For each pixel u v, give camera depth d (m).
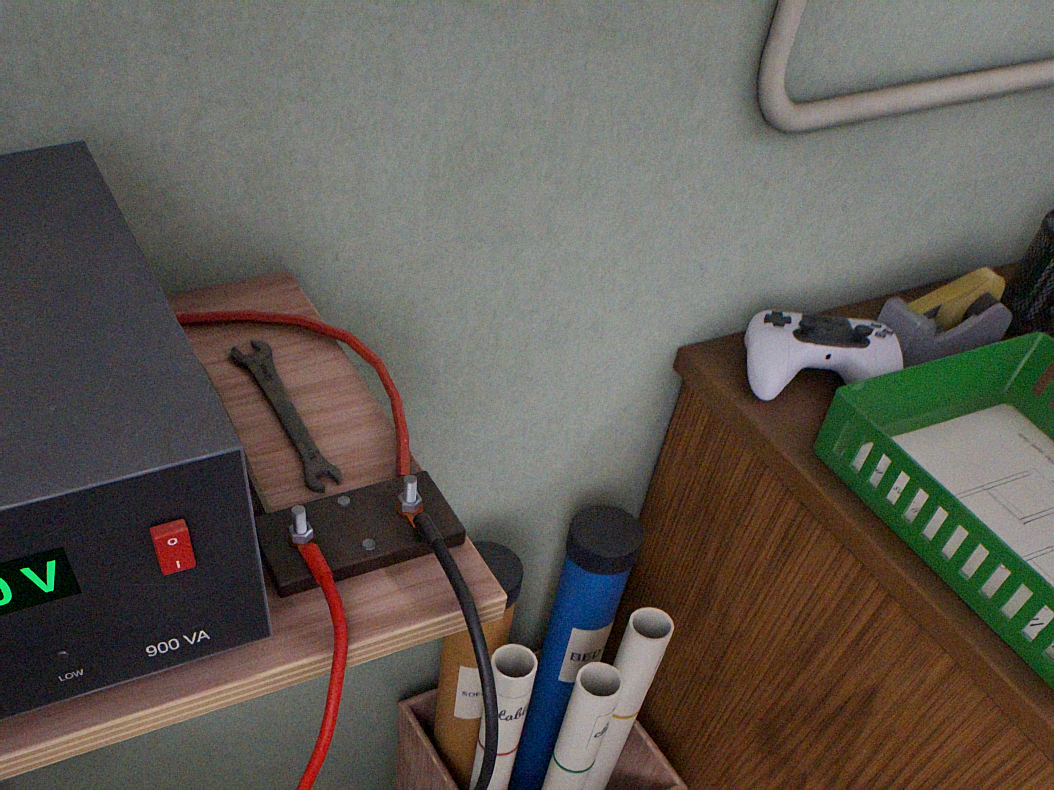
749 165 0.774
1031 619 0.680
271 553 0.507
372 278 0.718
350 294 0.722
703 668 1.092
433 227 0.704
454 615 0.503
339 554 0.507
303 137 0.612
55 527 0.364
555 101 0.662
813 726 0.940
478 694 1.045
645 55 0.661
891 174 0.845
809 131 0.770
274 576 0.498
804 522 0.853
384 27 0.578
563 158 0.701
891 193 0.864
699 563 1.028
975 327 0.884
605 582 0.966
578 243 0.769
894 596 0.765
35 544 0.366
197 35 0.542
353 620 0.497
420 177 0.667
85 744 0.463
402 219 0.688
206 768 1.188
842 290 0.945
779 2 0.661
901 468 0.741
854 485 0.795
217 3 0.533
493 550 0.929
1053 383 0.835
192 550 0.397
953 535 0.767
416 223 0.695
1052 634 0.667
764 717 1.012
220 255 0.655
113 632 0.424
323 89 0.593
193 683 0.472
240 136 0.596
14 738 0.451
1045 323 0.948
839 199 0.844
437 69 0.611
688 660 1.116
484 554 0.925
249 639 0.468
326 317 0.730
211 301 0.660
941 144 0.840
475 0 0.586
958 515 0.706
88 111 0.551
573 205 0.737
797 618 0.907
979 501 0.791
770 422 0.852
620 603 1.223
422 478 0.543
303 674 0.490
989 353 0.824
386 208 0.676
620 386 0.928
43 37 0.513
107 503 0.364
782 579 0.908
